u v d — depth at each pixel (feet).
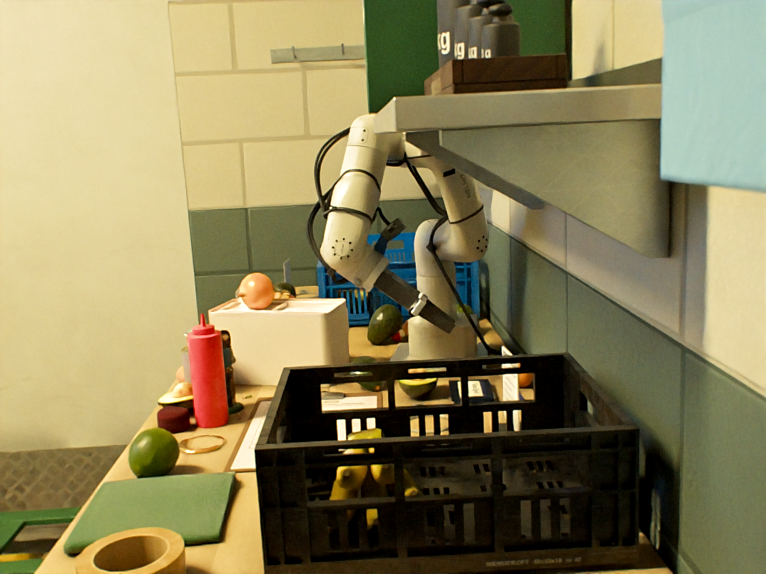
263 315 5.029
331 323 5.000
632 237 2.683
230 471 3.795
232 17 8.652
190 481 3.600
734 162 1.383
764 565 2.185
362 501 2.761
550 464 3.669
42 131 8.788
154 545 2.905
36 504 9.572
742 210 2.191
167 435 3.740
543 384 3.656
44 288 9.105
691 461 2.637
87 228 9.000
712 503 2.494
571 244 3.959
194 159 8.908
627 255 3.144
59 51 8.642
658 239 2.688
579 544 2.816
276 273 9.177
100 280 9.113
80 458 9.488
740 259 2.218
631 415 3.218
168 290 9.164
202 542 3.130
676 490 2.789
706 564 2.566
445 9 3.177
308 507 2.743
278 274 9.180
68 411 9.380
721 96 1.419
